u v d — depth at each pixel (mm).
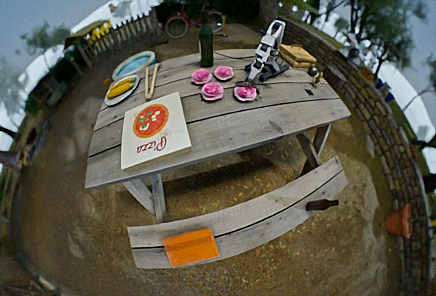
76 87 2182
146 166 375
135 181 514
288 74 614
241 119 453
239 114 463
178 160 385
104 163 374
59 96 1690
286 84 564
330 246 733
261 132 430
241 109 475
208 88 475
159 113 424
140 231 522
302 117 468
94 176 348
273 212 578
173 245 458
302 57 591
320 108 503
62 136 1333
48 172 979
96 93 1772
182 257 441
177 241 474
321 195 596
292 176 1093
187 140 376
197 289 658
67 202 850
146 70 595
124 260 711
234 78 563
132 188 481
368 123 1304
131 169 358
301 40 2281
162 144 370
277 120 455
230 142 412
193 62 639
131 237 499
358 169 1078
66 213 777
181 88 531
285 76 600
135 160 346
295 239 834
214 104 484
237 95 479
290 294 569
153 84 536
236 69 604
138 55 2016
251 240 521
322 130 670
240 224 559
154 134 386
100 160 379
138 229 525
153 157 351
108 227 835
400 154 622
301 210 570
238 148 410
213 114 462
